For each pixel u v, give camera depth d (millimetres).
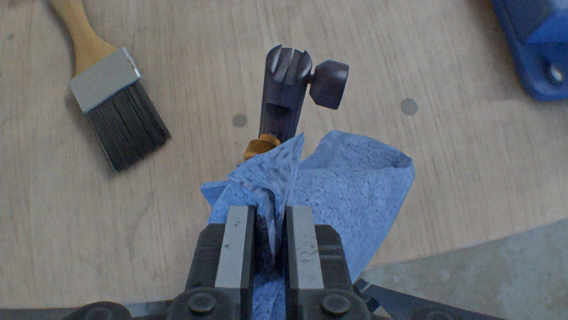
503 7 305
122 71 298
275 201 112
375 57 311
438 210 285
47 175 297
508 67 307
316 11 320
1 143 304
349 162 204
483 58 309
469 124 298
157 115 291
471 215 283
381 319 79
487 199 285
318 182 139
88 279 280
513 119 298
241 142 299
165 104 307
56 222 289
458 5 320
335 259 99
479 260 1135
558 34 277
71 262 283
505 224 281
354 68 309
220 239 106
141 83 304
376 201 163
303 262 91
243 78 309
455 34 314
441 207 285
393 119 300
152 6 326
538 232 1144
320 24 318
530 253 1131
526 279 1114
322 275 93
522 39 293
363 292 1036
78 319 71
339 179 148
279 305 159
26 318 461
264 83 144
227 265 90
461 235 280
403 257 279
